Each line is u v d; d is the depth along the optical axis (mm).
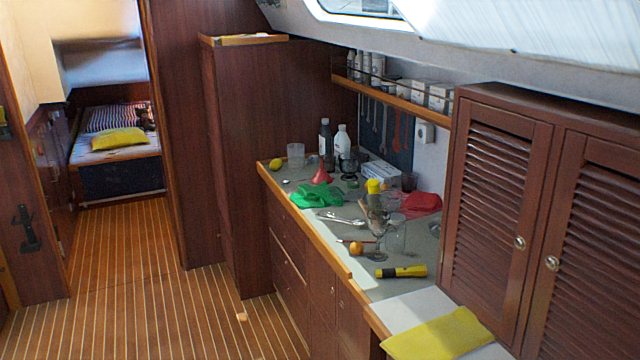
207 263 3081
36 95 3041
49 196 2916
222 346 2381
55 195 3095
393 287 1419
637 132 741
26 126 2659
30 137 2694
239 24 2600
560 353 948
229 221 2542
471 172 1116
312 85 2399
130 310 2670
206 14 2515
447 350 1101
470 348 1110
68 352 2368
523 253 999
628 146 748
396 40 1402
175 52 2525
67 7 2930
